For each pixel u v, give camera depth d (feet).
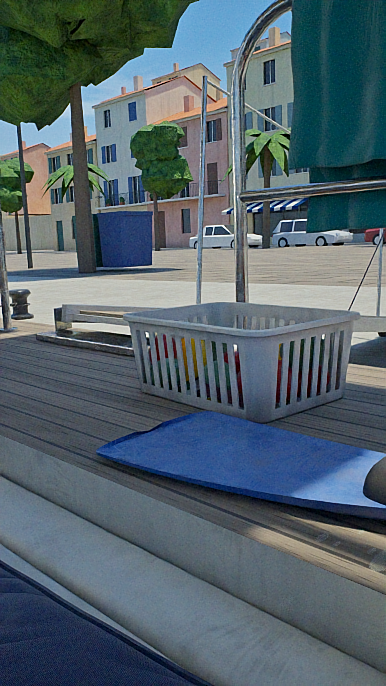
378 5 2.739
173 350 3.174
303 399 2.714
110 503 2.050
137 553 1.870
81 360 4.162
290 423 2.577
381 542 1.556
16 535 2.018
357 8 2.842
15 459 2.505
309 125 3.086
